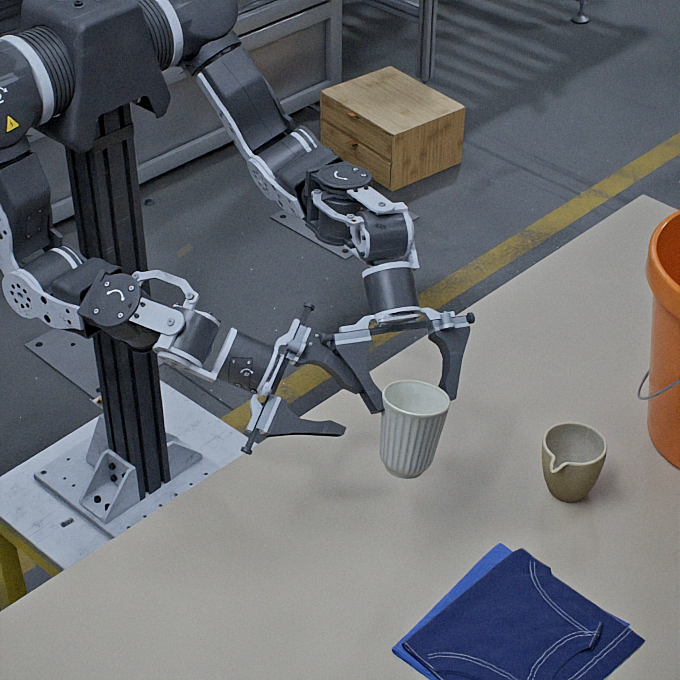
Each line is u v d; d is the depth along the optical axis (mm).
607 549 1487
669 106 3874
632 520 1524
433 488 1565
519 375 1737
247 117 1567
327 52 3702
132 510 1859
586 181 3526
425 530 1510
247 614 1410
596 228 2026
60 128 1458
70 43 1408
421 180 3528
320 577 1452
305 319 1405
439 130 3476
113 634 1387
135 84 1485
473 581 1439
